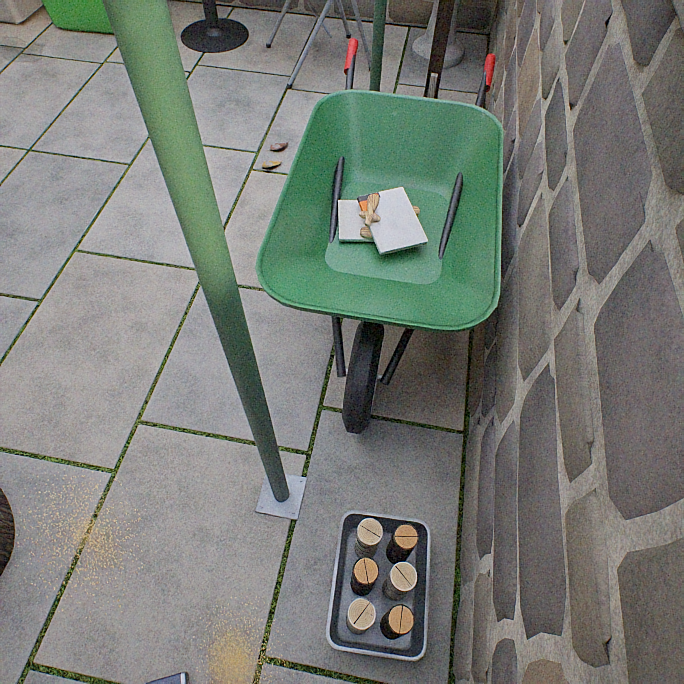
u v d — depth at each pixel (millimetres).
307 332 1700
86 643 1198
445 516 1376
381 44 1869
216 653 1192
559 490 741
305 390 1580
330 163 1558
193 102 2418
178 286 1798
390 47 2735
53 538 1325
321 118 1510
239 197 2065
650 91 637
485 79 1688
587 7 981
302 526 1355
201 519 1359
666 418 487
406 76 2580
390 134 1576
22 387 1566
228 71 2573
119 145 2228
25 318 1709
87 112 2357
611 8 865
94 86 2475
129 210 2004
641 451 515
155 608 1241
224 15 2894
